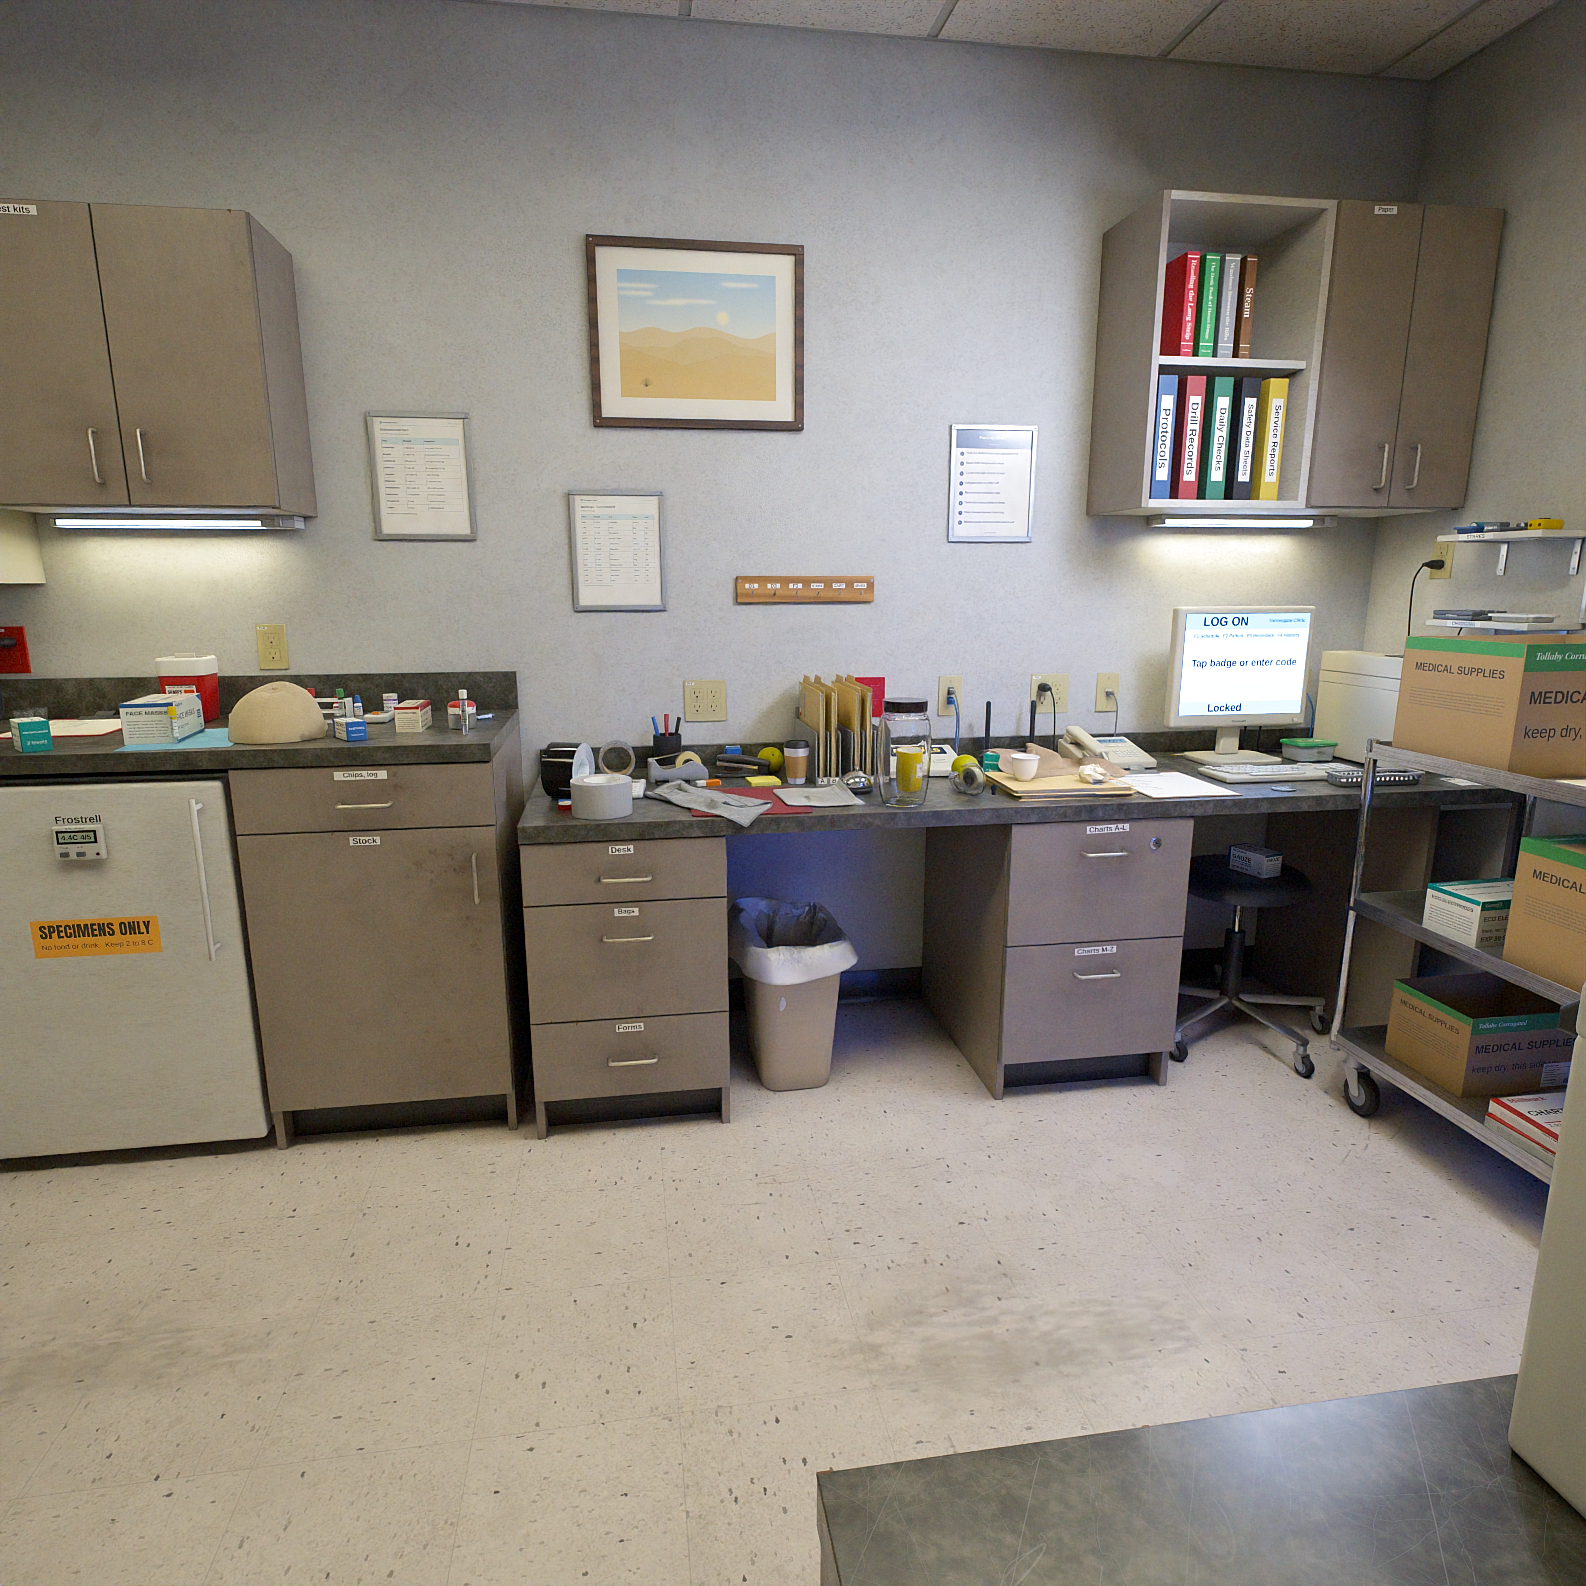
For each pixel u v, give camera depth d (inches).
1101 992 93.91
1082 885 91.22
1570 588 92.48
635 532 102.67
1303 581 115.75
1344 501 100.59
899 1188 81.66
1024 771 94.14
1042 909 91.10
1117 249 100.98
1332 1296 69.19
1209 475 99.11
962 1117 92.47
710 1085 89.57
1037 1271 71.78
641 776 102.77
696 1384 61.74
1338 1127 90.61
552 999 85.52
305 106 90.49
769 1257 73.35
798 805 88.09
